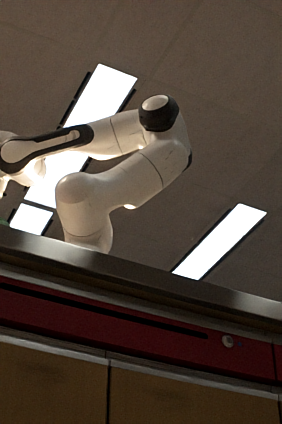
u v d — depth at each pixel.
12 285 0.945
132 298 1.050
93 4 2.768
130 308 1.018
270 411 1.027
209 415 0.970
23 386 0.861
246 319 1.119
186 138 1.663
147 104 1.608
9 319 0.909
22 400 0.849
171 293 1.050
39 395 0.864
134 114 1.709
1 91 3.150
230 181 3.675
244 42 2.927
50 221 4.033
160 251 4.209
